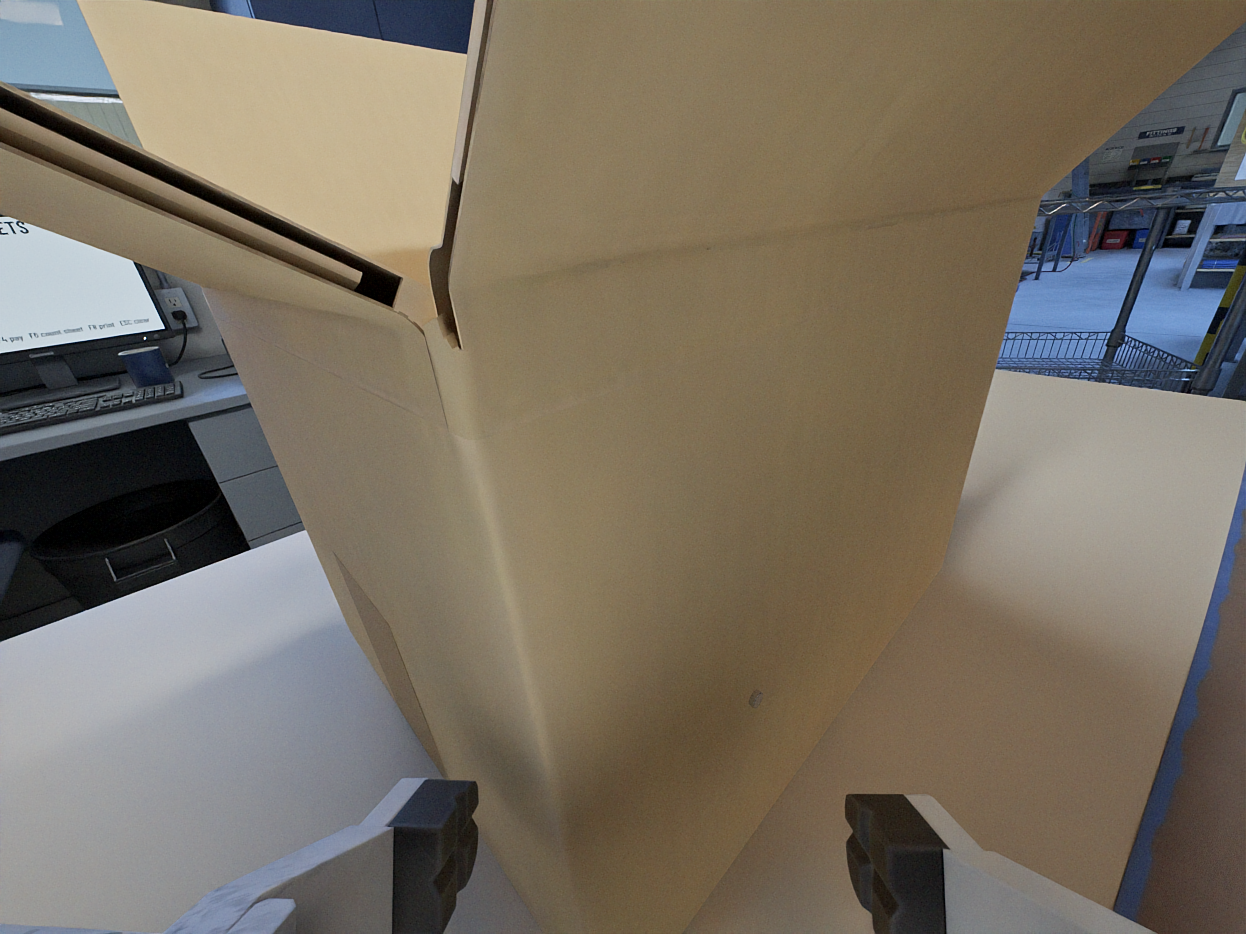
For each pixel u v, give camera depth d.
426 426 0.055
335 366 0.074
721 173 0.051
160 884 0.151
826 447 0.104
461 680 0.089
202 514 1.308
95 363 1.485
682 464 0.071
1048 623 0.213
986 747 0.168
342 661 0.227
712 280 0.064
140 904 0.147
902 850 0.077
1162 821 0.144
